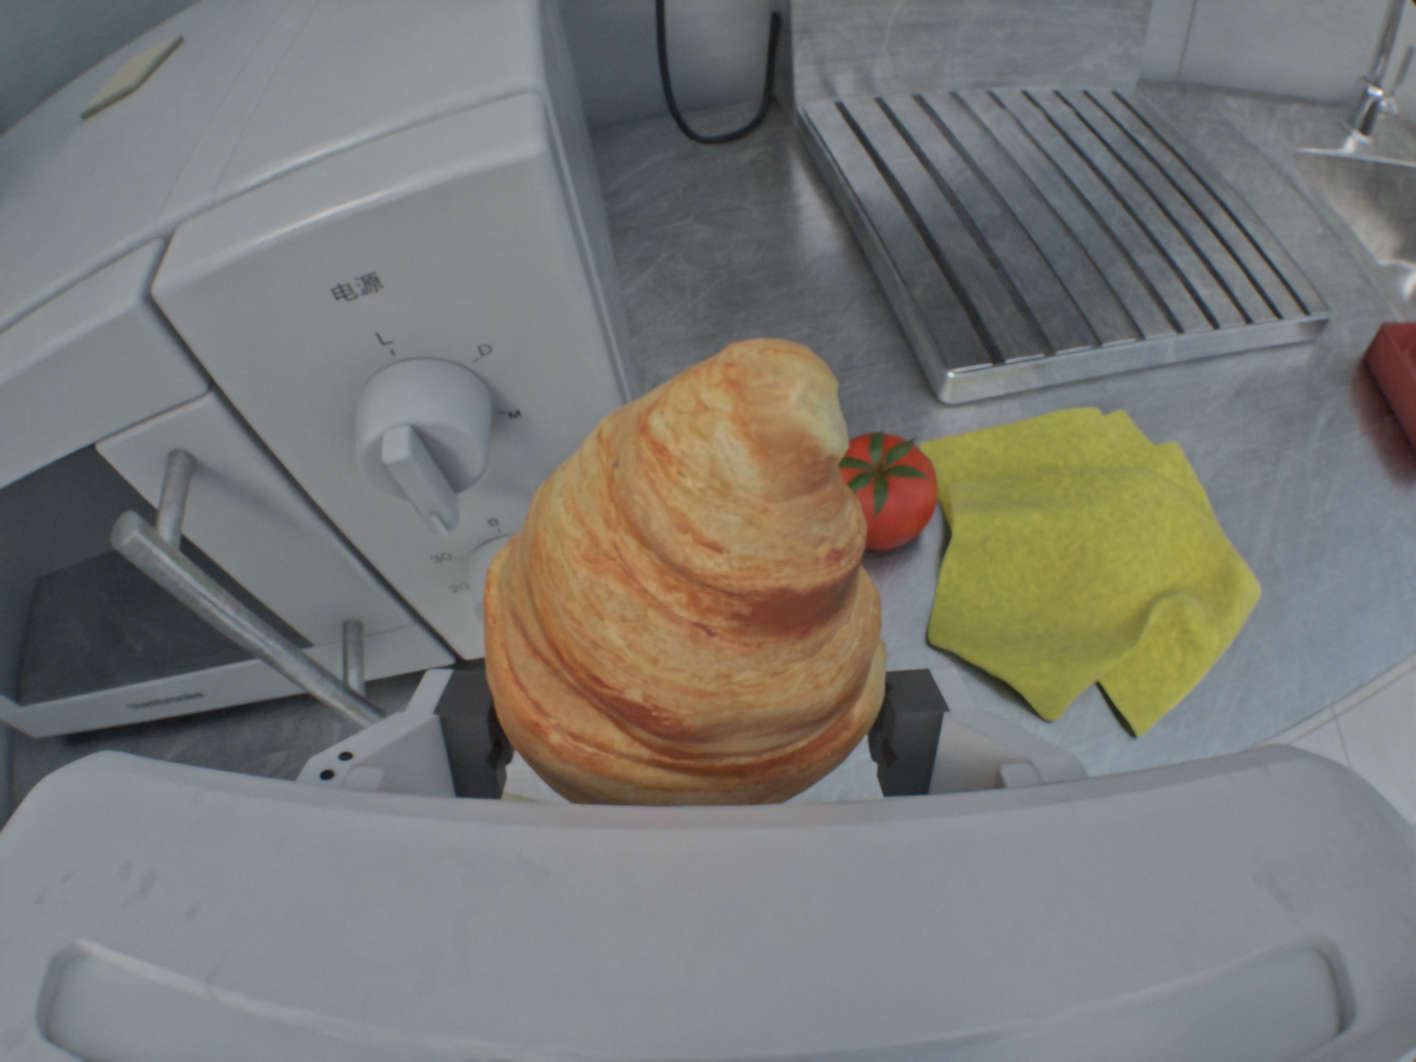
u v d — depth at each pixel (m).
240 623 0.223
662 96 0.604
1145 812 0.085
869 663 0.115
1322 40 0.548
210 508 0.235
